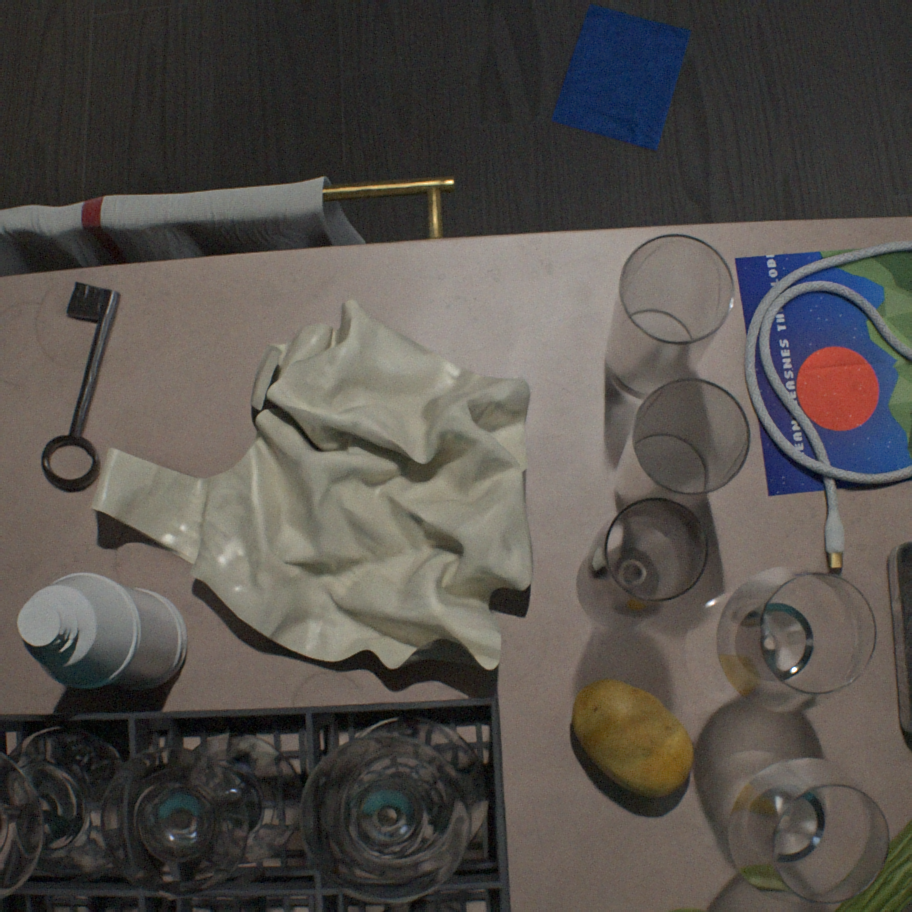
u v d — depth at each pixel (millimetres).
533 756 827
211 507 841
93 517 868
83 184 1880
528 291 885
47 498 871
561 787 823
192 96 1900
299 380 830
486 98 1879
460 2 1912
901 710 814
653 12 1897
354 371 834
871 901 767
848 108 1857
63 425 881
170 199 916
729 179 1842
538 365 875
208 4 1929
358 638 840
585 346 877
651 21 1893
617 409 868
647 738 780
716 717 827
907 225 884
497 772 715
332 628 843
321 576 849
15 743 841
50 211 919
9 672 850
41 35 1933
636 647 838
